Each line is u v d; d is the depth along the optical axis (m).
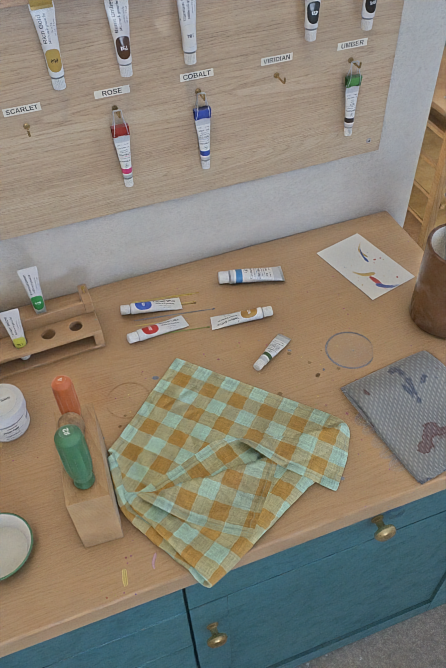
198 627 0.990
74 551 0.794
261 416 0.920
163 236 1.099
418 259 1.144
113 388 0.966
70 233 1.027
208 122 0.940
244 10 0.860
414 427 0.896
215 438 0.897
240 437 0.897
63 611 0.745
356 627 1.370
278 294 1.094
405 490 0.837
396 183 1.208
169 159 0.981
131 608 0.844
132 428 0.911
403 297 1.080
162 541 0.791
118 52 0.802
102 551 0.793
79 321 1.010
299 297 1.088
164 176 0.999
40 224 0.980
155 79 0.883
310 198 1.157
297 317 1.056
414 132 1.135
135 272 1.133
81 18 0.794
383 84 1.023
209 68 0.900
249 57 0.910
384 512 0.926
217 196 1.079
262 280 1.106
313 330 1.035
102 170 0.953
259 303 1.081
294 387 0.957
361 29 0.941
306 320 1.051
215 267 1.146
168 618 0.917
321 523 0.810
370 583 1.178
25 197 0.939
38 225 0.980
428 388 0.933
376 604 1.296
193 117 0.945
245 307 1.075
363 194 1.197
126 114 0.904
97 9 0.793
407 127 1.121
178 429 0.909
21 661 0.838
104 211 1.005
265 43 0.903
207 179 1.032
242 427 0.908
